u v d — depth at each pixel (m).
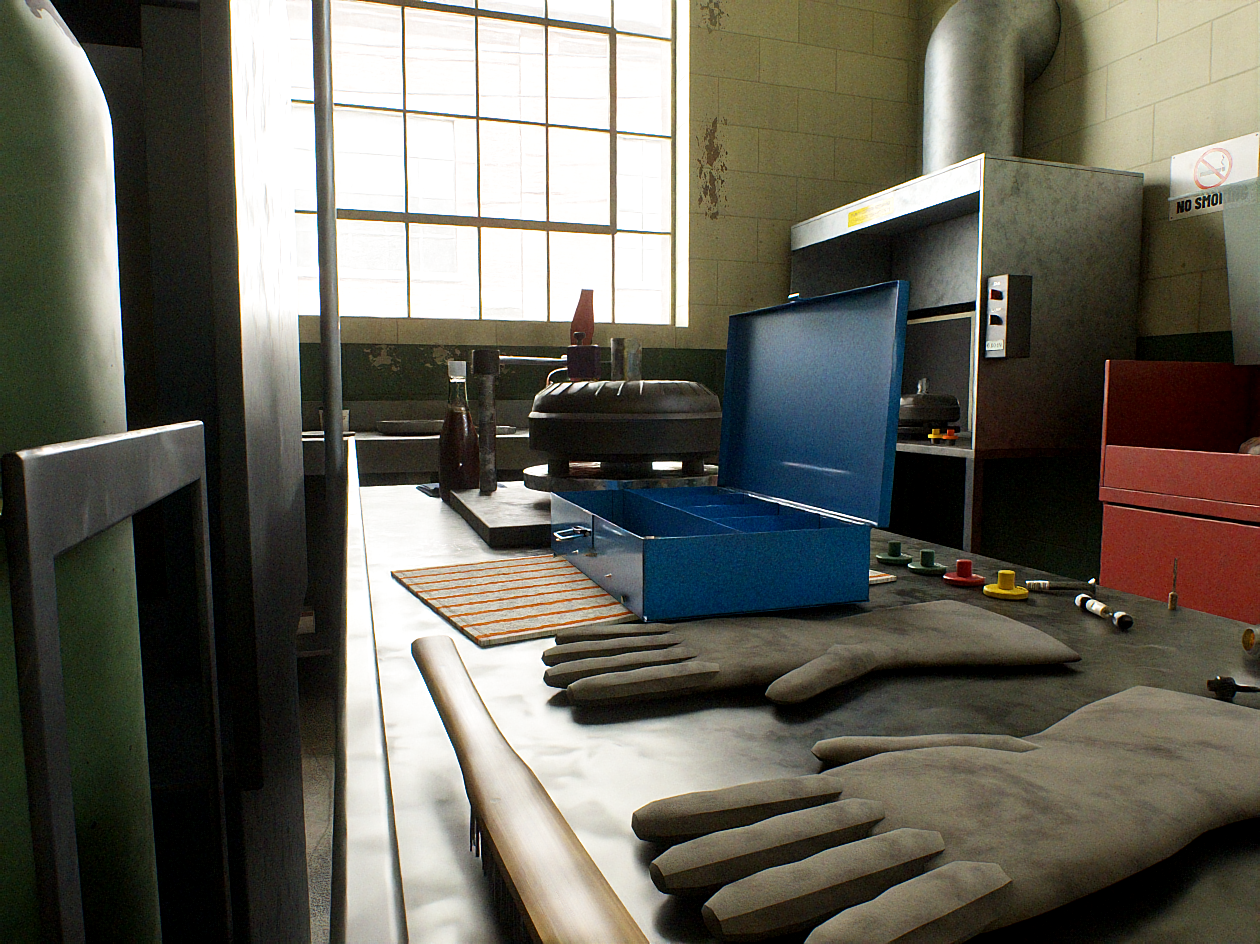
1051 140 3.287
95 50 1.146
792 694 0.477
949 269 3.589
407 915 0.290
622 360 1.217
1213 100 2.652
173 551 0.877
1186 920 0.283
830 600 0.700
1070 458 3.258
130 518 0.332
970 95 3.163
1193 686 0.514
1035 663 0.545
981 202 2.654
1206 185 2.686
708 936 0.279
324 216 0.959
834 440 0.796
